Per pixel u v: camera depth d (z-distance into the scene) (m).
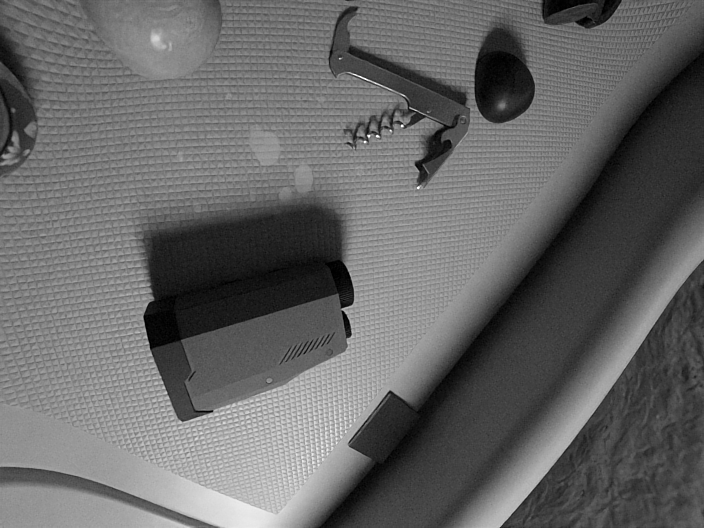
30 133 0.176
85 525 0.262
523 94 0.269
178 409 0.216
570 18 0.281
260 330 0.223
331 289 0.237
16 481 0.239
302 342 0.237
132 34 0.149
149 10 0.144
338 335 0.245
